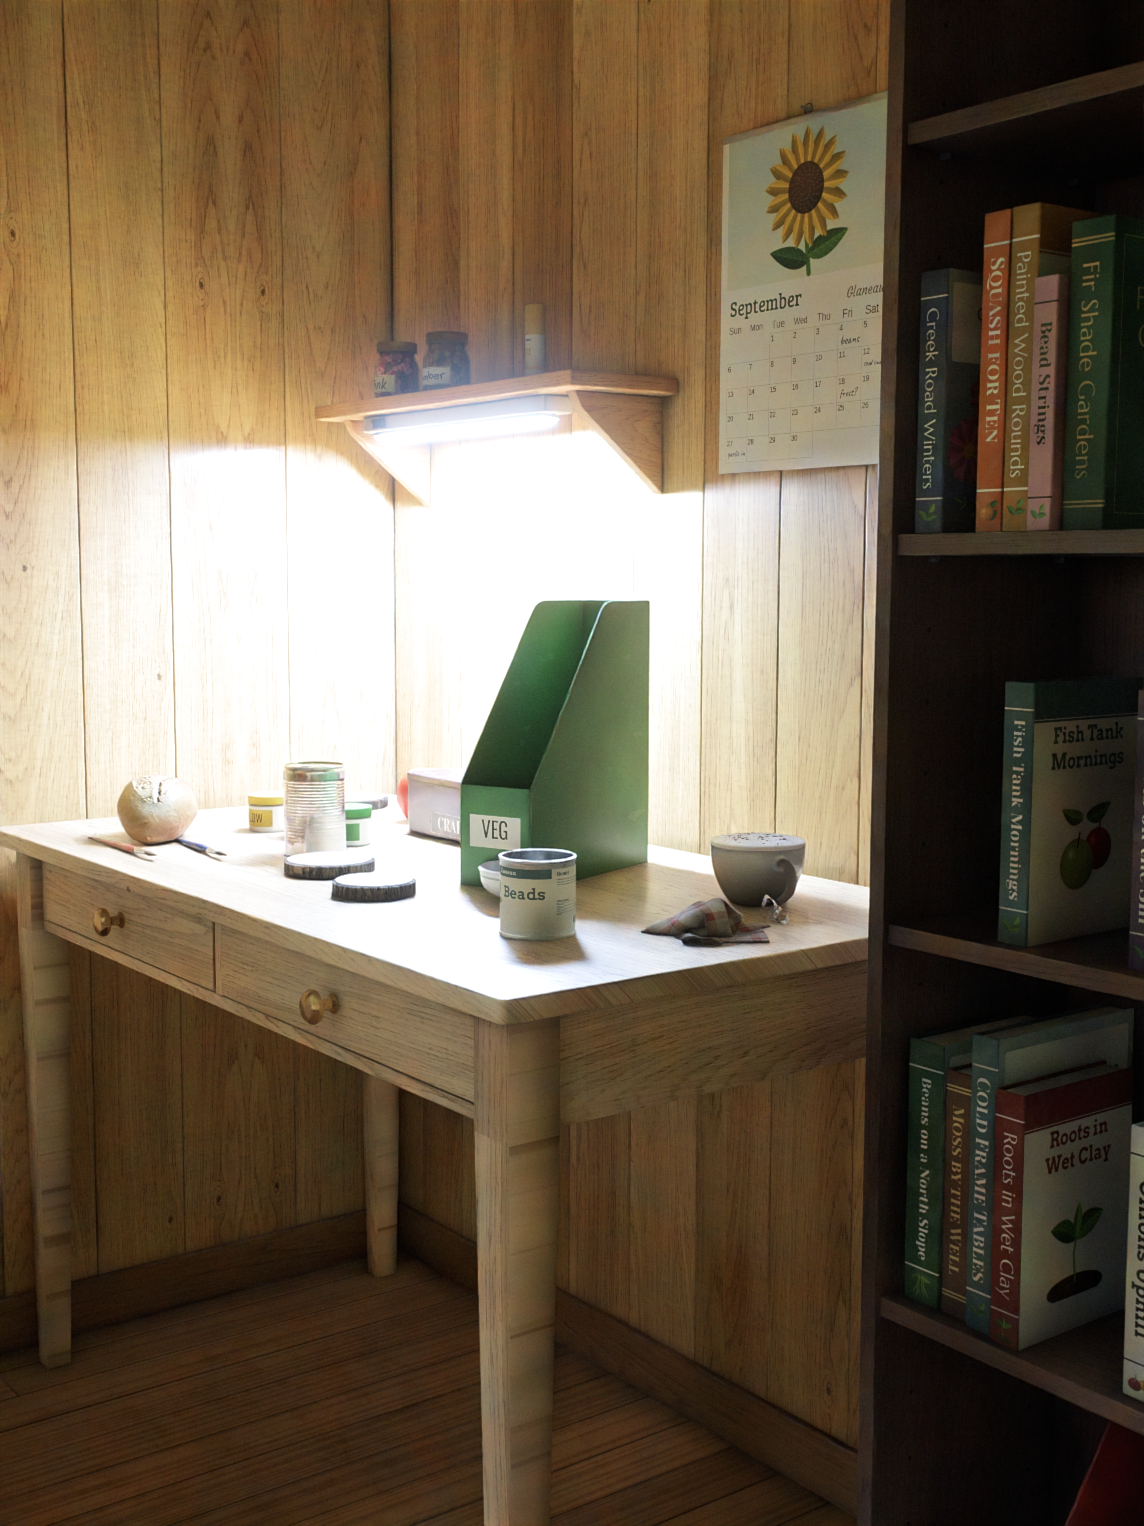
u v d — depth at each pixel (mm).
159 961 2052
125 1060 2554
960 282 1492
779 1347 2150
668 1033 1585
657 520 2236
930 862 1598
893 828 1565
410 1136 2818
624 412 2174
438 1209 2764
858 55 1919
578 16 2300
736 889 1813
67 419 2420
